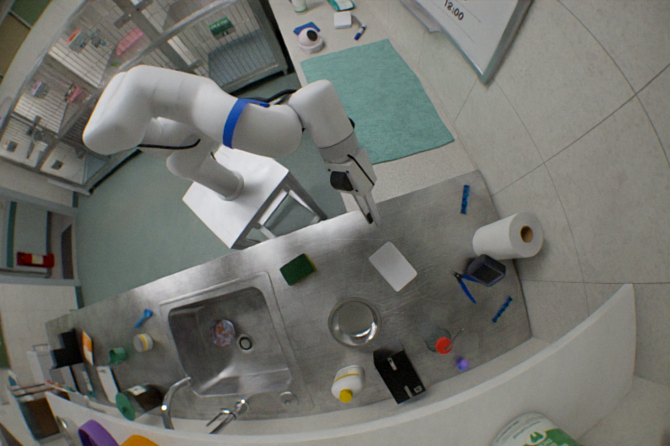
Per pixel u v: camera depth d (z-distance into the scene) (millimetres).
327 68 902
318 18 980
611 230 267
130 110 258
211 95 295
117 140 270
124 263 1940
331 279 739
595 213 304
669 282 123
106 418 290
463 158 769
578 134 292
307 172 1787
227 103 293
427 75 797
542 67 304
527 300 629
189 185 1935
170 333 786
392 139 811
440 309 678
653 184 149
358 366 670
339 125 384
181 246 1852
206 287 794
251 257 786
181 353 787
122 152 1915
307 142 1828
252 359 897
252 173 876
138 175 2080
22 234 1740
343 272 738
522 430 175
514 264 675
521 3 239
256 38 1844
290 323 735
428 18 558
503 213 670
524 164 497
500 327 636
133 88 254
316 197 1746
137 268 1901
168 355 776
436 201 731
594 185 291
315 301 735
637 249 203
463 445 212
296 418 669
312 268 721
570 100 277
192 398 731
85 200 2233
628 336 182
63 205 1988
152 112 299
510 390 218
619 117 182
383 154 805
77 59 877
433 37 620
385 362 577
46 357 702
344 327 709
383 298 709
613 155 224
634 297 210
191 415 722
